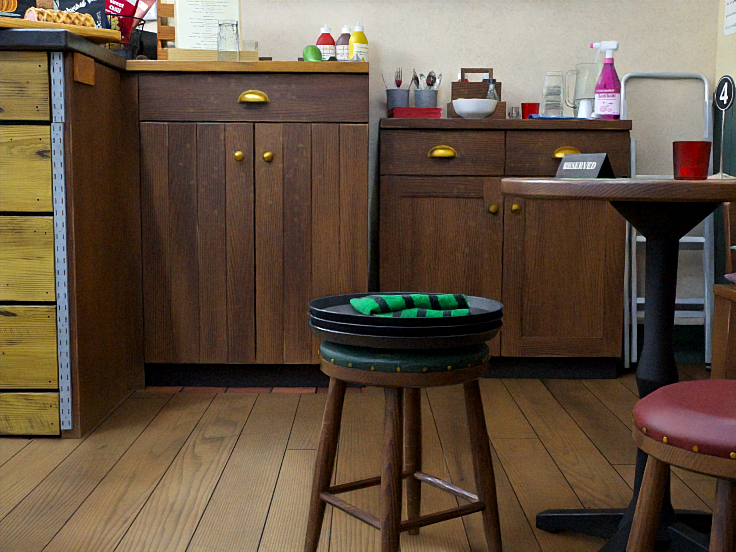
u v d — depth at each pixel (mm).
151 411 2956
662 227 1727
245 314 3203
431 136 3292
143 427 2773
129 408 2991
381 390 3257
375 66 3636
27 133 2544
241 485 2271
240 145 3138
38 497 2179
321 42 3547
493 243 3336
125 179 3150
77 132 2606
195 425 2798
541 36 3627
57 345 2616
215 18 3253
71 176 2568
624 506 2146
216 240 3174
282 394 3190
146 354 3217
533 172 3309
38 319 2601
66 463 2431
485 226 3329
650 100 3657
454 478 2333
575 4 3614
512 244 3337
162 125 3129
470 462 2461
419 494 1946
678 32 3628
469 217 3333
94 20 3000
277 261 3183
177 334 3210
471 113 3287
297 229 3172
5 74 2524
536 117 3304
